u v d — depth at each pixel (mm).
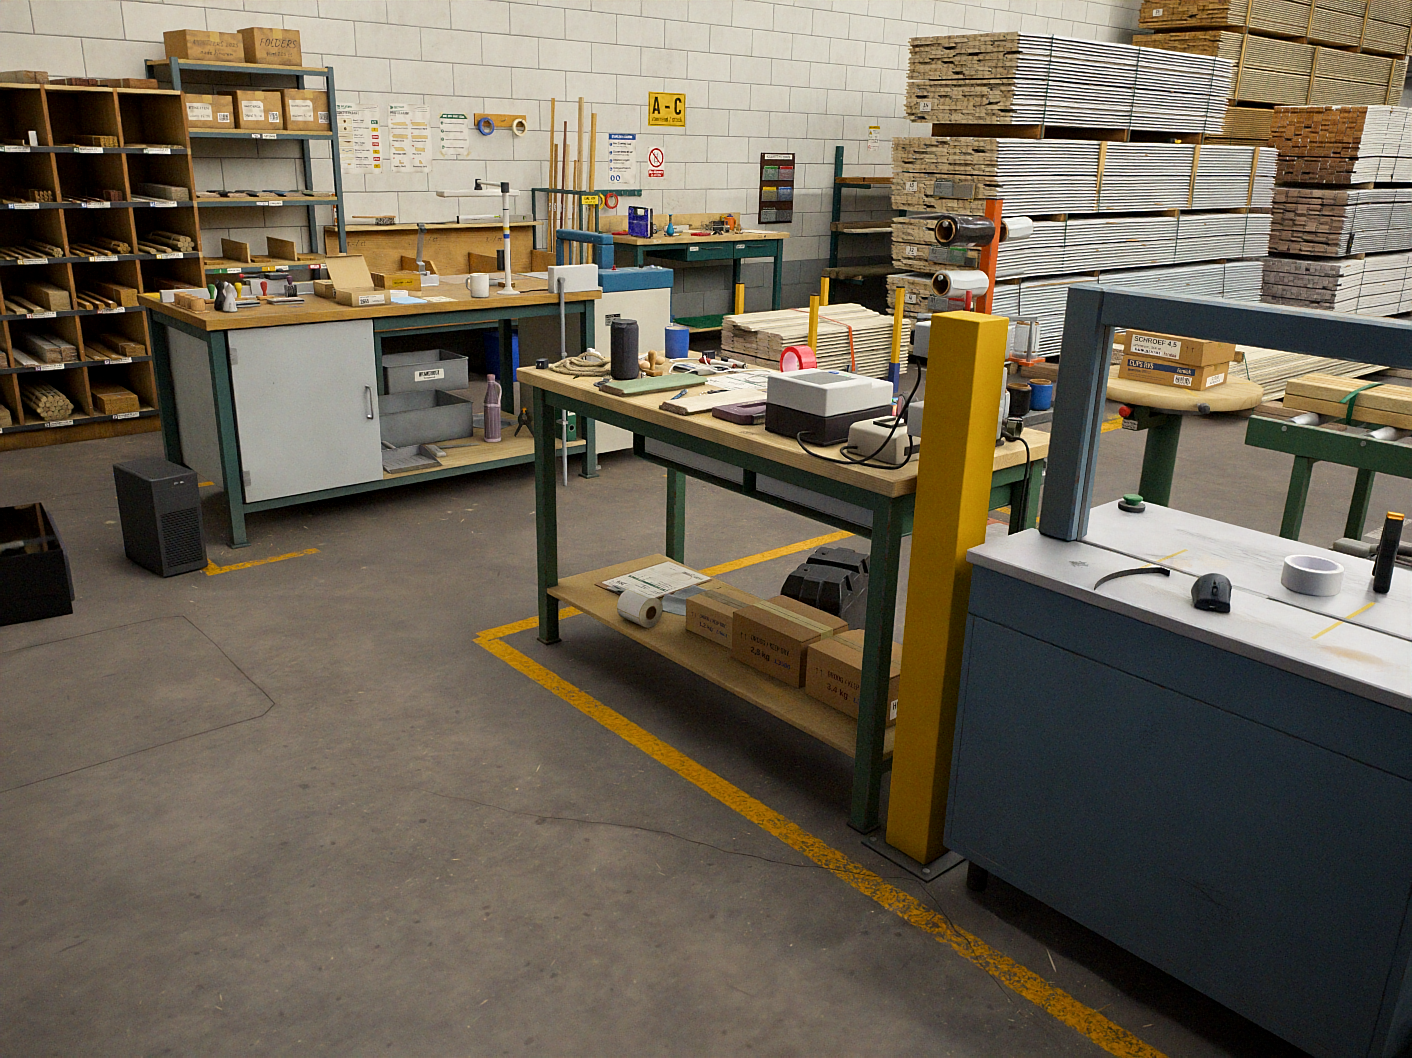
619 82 8330
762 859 2656
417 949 2333
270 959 2294
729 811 2842
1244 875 2014
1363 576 2233
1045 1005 2226
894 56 10087
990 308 4630
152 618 3864
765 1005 2207
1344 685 1811
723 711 3339
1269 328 1987
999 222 4523
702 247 8489
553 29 7878
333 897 2484
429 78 7397
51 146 5532
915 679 2544
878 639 2600
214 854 2620
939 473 2381
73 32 6069
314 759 3026
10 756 3002
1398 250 12084
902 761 2624
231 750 3059
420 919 2422
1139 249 9183
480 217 7749
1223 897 2053
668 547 4027
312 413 4588
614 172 8498
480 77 7622
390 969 2275
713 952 2347
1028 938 2414
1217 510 5344
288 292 4787
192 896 2475
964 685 2414
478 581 4259
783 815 2831
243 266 6491
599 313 5463
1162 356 3995
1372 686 1779
